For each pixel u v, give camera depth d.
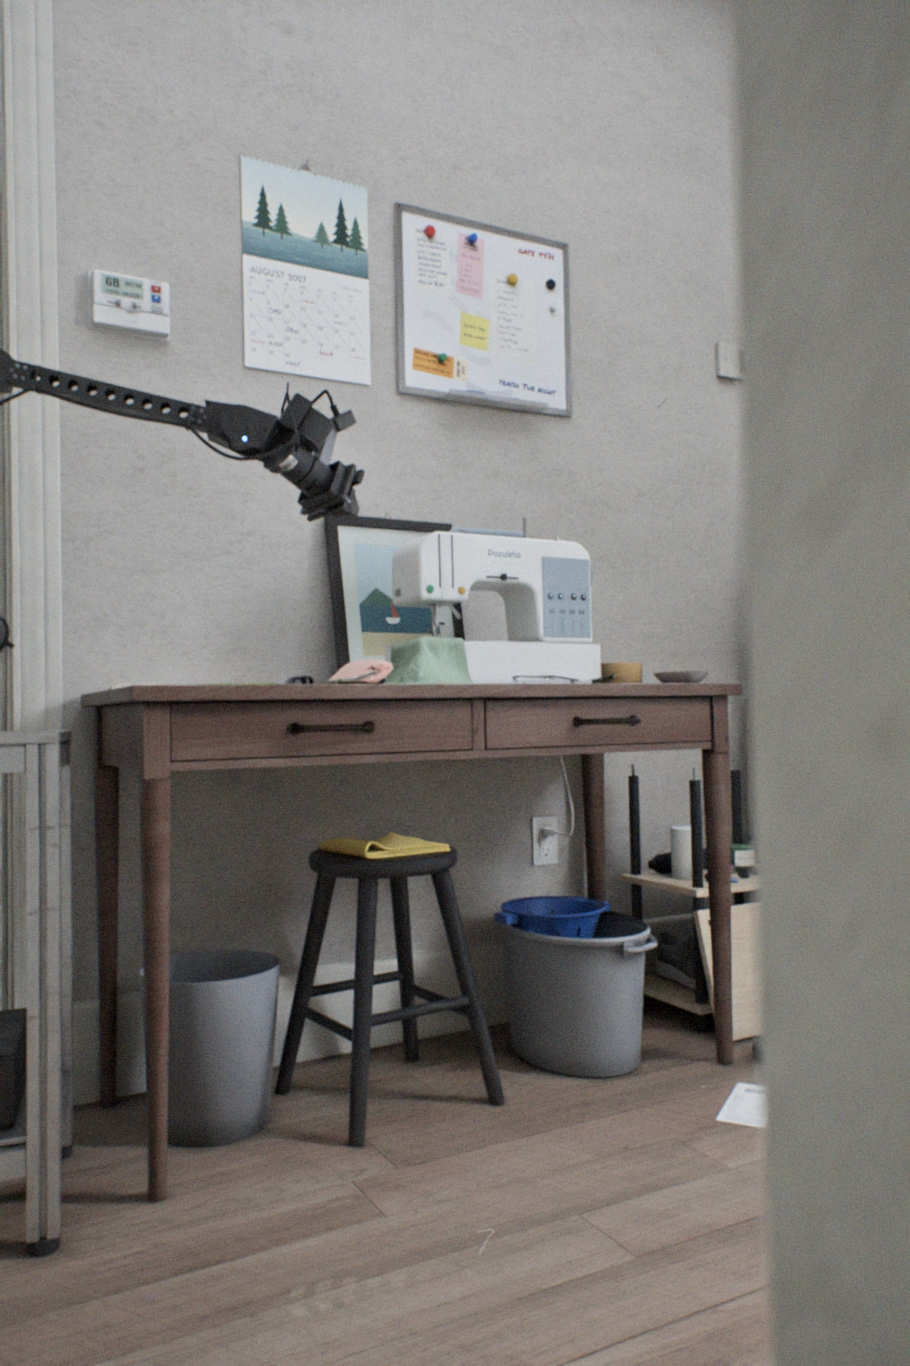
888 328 0.104
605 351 2.511
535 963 1.985
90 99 1.951
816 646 0.112
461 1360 1.105
